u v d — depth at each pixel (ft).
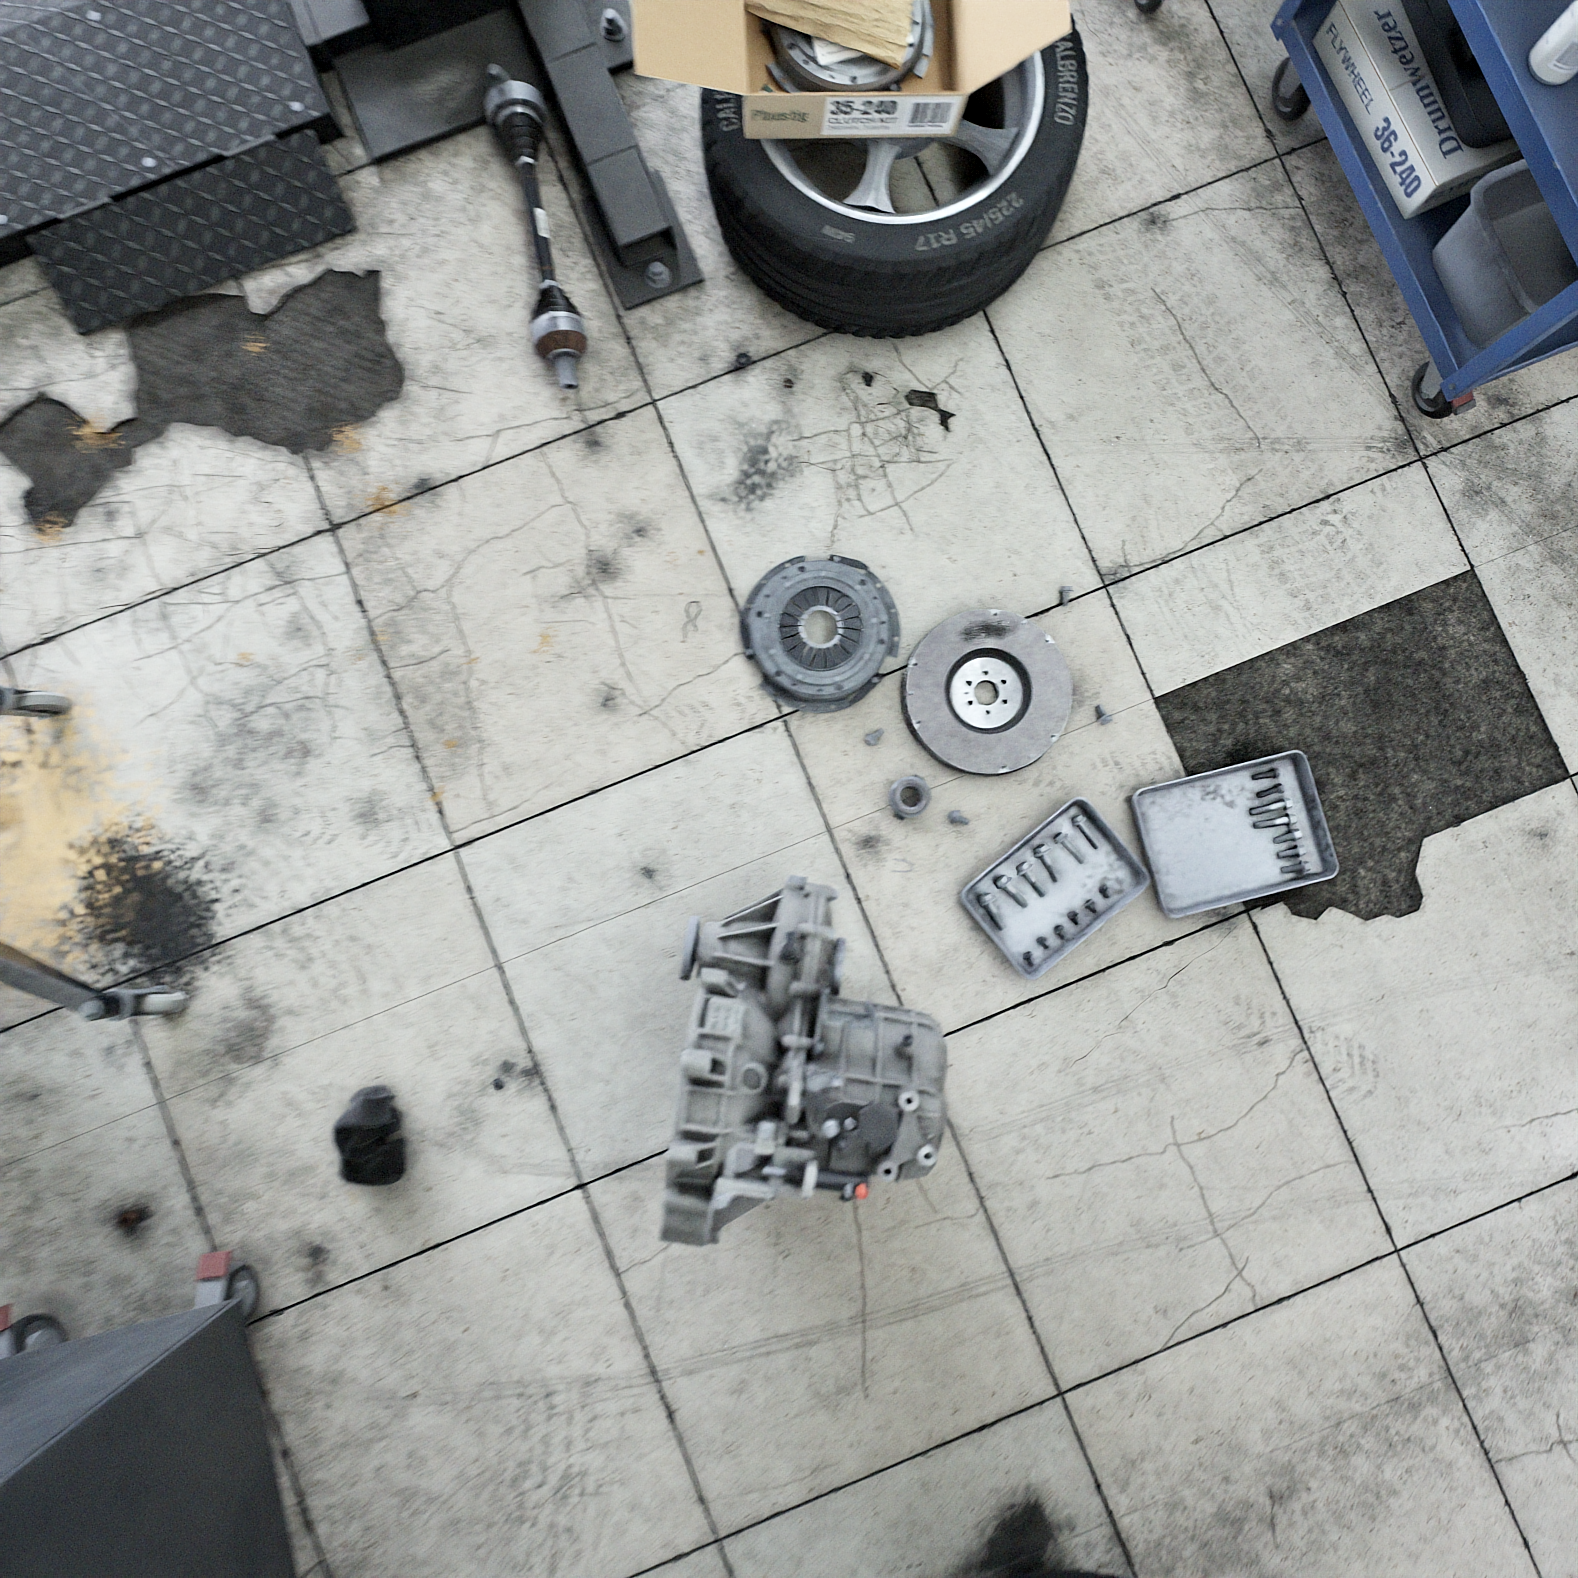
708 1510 5.320
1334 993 5.519
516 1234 5.430
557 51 5.667
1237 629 5.675
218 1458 4.511
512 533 5.724
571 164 5.892
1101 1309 5.394
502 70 5.802
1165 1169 5.449
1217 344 5.802
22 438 5.786
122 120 5.692
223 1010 5.523
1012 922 5.539
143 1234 5.433
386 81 5.864
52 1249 5.428
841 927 5.552
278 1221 5.437
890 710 5.643
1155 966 5.532
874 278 5.171
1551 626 5.673
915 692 5.544
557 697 5.652
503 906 5.564
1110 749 5.624
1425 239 5.384
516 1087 5.489
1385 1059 5.492
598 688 5.656
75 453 5.778
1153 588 5.693
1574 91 4.457
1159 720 5.636
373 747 5.632
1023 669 5.571
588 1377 5.372
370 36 5.824
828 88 5.039
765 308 5.823
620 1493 5.327
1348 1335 5.382
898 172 5.885
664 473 5.750
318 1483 5.334
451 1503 5.325
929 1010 5.516
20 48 5.726
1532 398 5.774
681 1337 5.387
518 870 5.579
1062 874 5.559
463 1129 5.472
